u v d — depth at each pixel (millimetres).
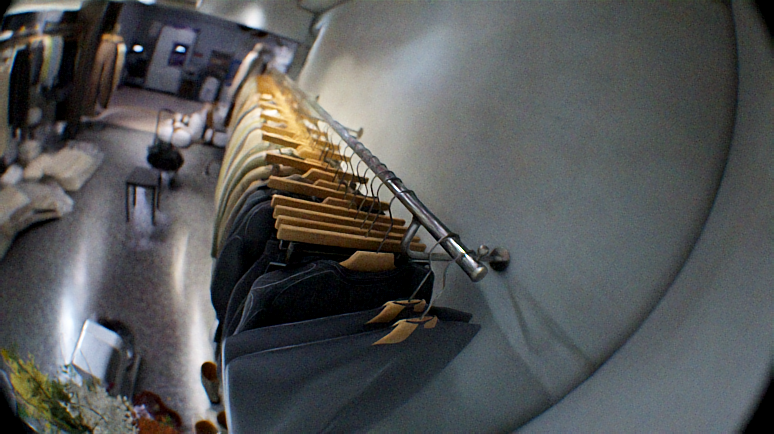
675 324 162
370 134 1310
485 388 595
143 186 1762
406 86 1138
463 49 885
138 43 4185
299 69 4033
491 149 744
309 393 364
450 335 463
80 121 2104
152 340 1161
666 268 313
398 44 1262
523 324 569
